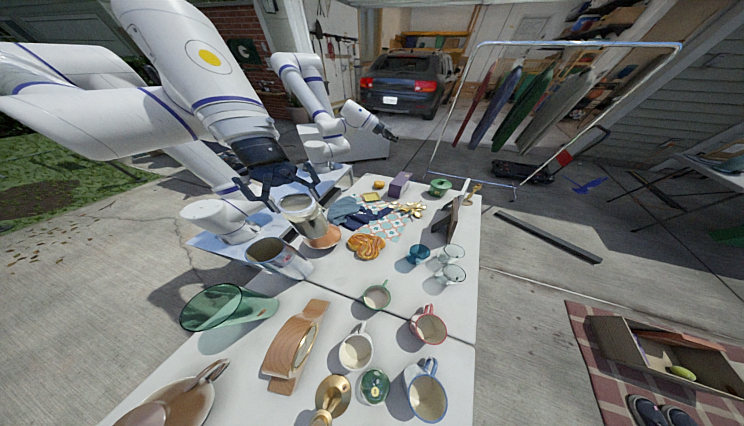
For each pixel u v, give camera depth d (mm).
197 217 668
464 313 519
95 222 1613
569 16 5055
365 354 438
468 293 563
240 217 797
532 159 2861
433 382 393
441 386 344
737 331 1066
